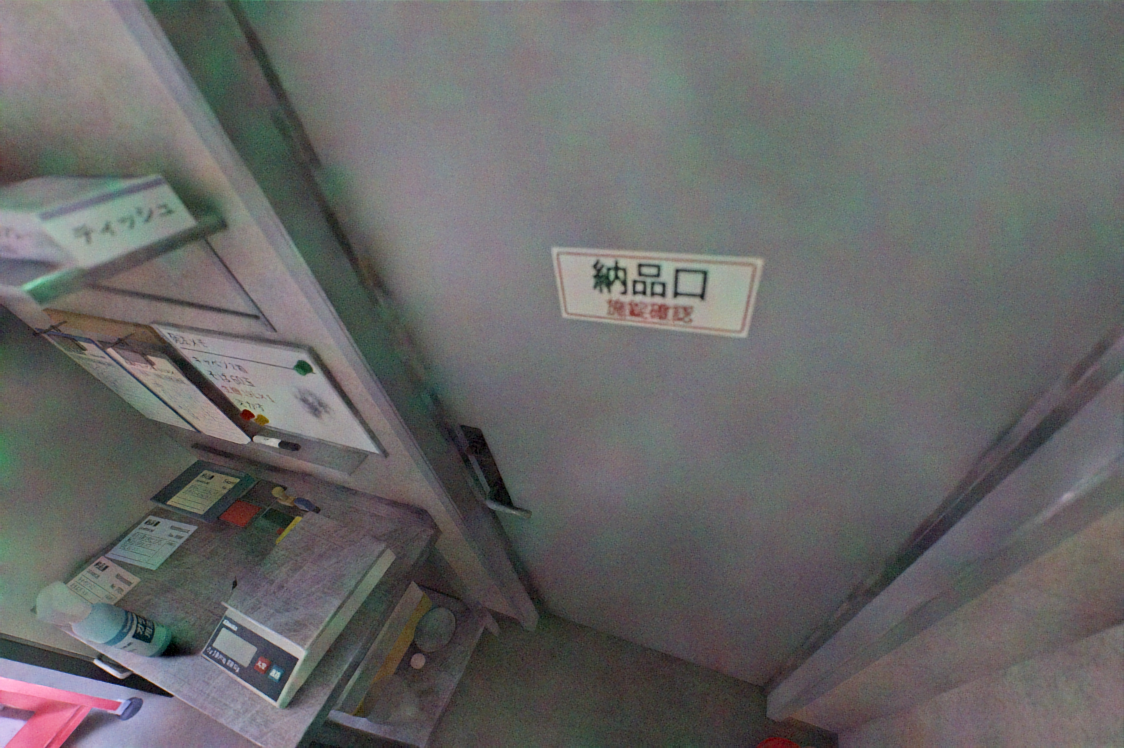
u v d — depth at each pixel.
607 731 1.379
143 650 0.867
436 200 0.491
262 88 0.442
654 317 0.506
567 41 0.343
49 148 0.539
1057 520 0.423
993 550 0.485
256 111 0.449
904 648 0.734
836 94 0.313
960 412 0.462
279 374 0.759
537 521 1.057
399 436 0.786
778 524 0.724
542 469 0.860
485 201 0.471
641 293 0.488
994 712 0.678
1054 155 0.298
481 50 0.368
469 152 0.437
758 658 1.234
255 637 0.851
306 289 0.561
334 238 0.559
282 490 1.135
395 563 1.008
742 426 0.587
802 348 0.470
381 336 0.663
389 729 1.262
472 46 0.368
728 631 1.160
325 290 0.559
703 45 0.318
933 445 0.504
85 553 1.097
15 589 0.992
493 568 1.200
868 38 0.287
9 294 0.398
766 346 0.484
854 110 0.316
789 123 0.334
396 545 1.044
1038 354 0.394
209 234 0.513
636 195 0.412
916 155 0.322
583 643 1.579
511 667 1.542
